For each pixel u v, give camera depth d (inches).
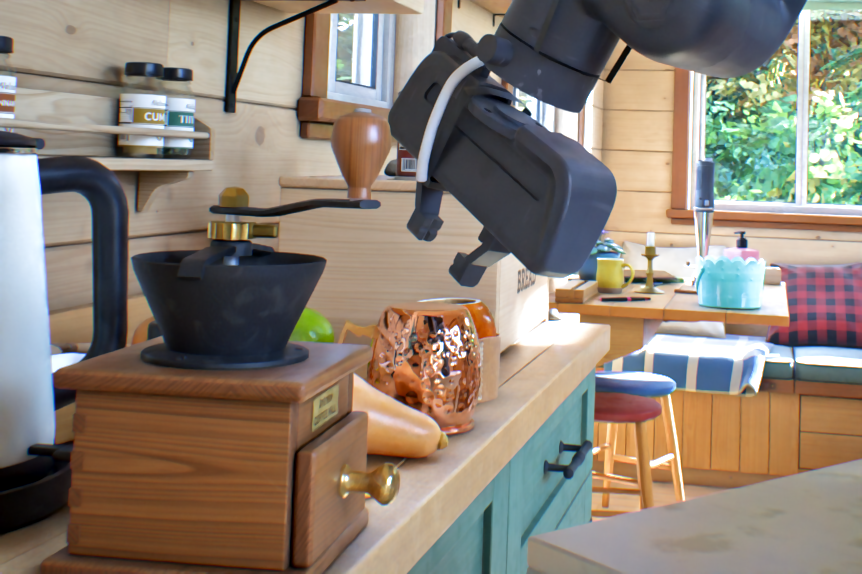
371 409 33.05
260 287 23.96
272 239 66.58
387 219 51.48
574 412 58.65
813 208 191.33
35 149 28.68
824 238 187.49
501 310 51.41
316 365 24.62
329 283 51.75
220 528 22.99
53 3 45.91
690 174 195.33
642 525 26.03
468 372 37.01
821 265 187.34
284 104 67.83
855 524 26.63
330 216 51.93
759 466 163.73
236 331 24.14
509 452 39.18
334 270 51.75
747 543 25.01
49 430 28.22
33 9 44.68
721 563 23.68
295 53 69.23
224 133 60.50
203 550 23.01
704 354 165.11
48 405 28.25
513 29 30.40
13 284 27.20
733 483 166.56
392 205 51.48
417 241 51.19
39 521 26.93
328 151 74.75
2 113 39.35
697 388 163.76
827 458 162.04
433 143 32.77
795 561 23.96
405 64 97.77
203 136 52.51
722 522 26.45
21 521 26.35
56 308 46.52
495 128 30.70
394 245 51.36
